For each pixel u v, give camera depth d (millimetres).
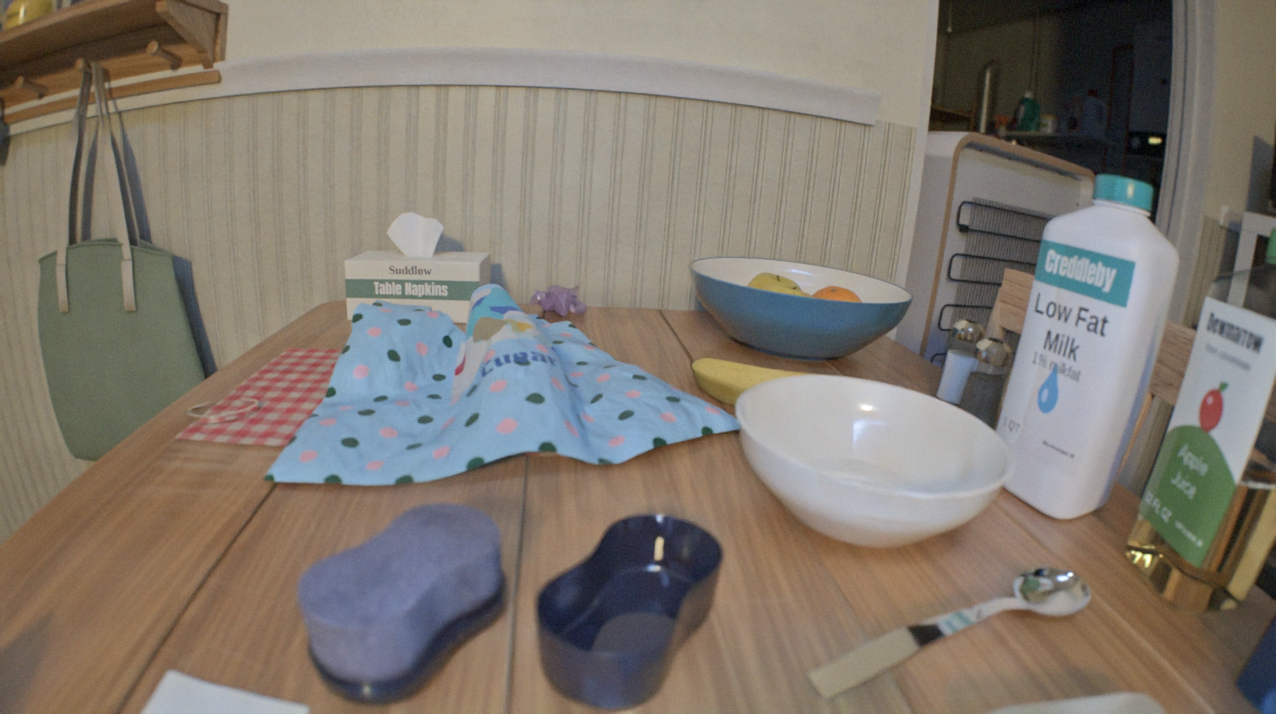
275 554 269
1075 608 256
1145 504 289
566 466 391
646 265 851
